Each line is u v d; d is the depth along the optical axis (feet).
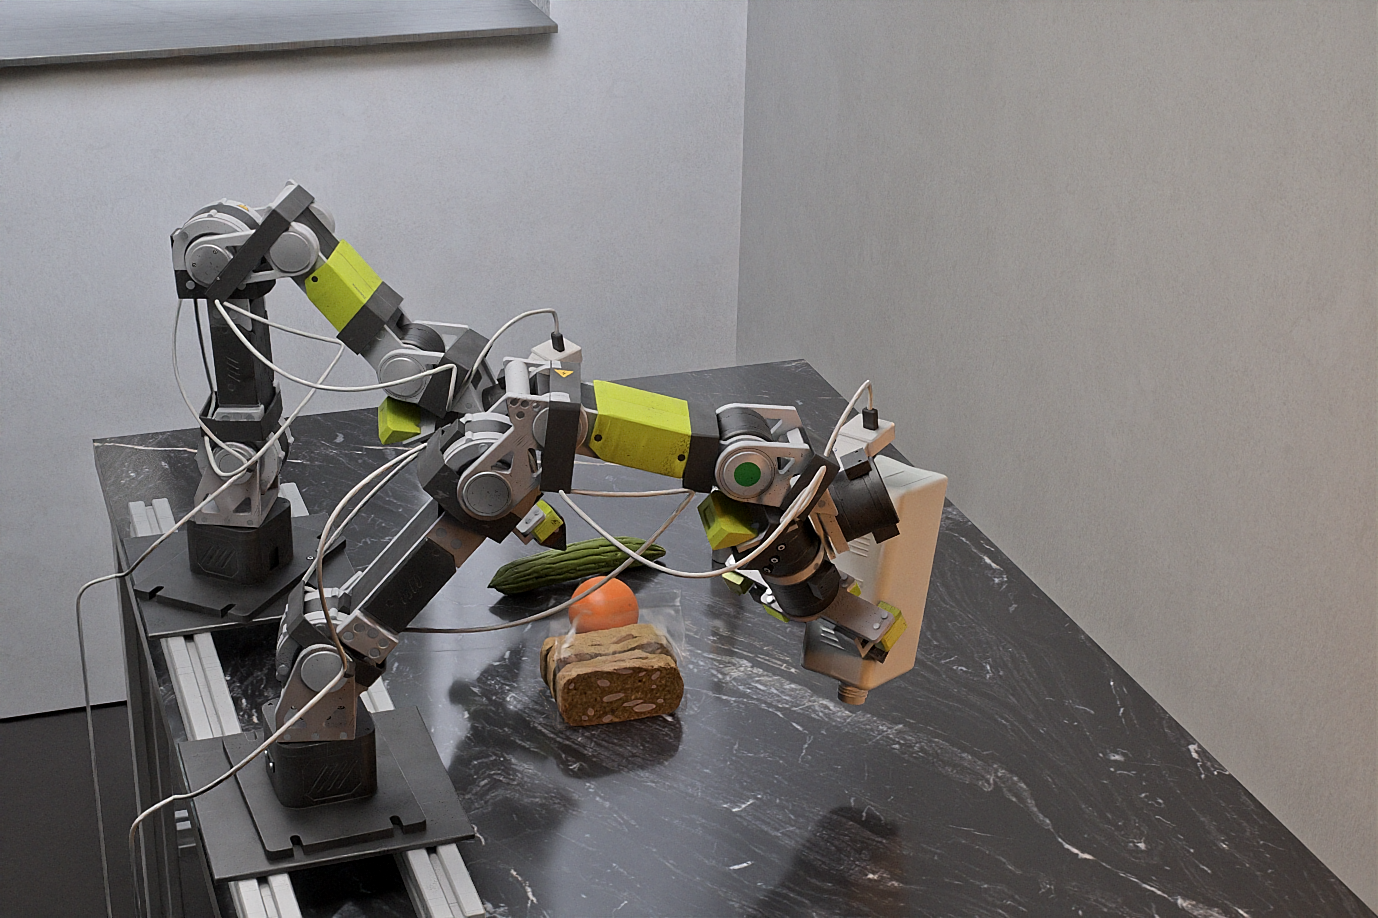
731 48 10.974
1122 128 7.664
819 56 10.129
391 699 6.784
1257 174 6.923
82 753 10.947
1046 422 8.452
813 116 10.281
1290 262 6.811
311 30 10.289
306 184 10.548
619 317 11.365
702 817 6.251
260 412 6.827
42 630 11.022
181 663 6.687
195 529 7.026
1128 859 6.114
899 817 6.273
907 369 9.615
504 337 11.201
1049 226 8.246
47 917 9.757
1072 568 8.393
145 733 8.823
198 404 10.813
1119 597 8.075
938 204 9.125
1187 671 7.682
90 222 10.285
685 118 11.044
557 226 11.053
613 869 6.018
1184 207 7.347
